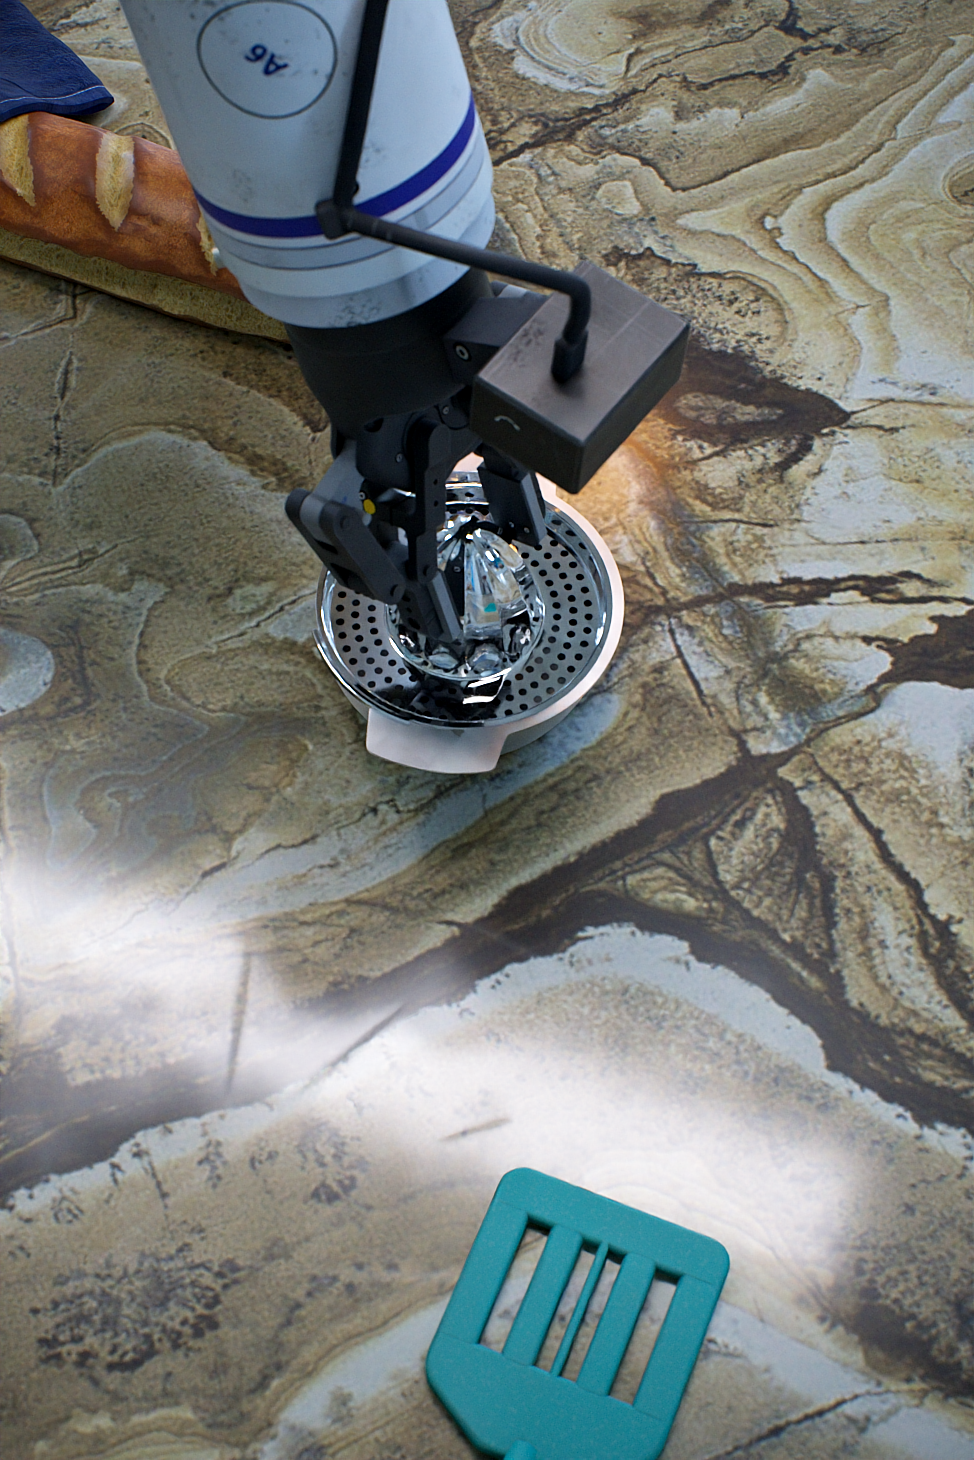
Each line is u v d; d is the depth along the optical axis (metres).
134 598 1.119
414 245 0.818
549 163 1.250
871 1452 0.936
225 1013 1.020
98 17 1.296
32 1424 0.937
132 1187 0.983
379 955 1.034
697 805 1.071
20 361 1.184
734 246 1.225
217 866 1.053
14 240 1.200
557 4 1.305
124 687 1.096
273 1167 0.988
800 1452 0.935
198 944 1.035
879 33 1.298
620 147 1.256
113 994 1.024
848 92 1.277
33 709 1.090
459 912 1.044
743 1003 1.025
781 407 1.177
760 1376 0.949
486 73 1.280
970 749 1.086
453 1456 0.933
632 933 1.040
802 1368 0.951
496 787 1.074
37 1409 0.939
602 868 1.055
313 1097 1.003
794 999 1.027
